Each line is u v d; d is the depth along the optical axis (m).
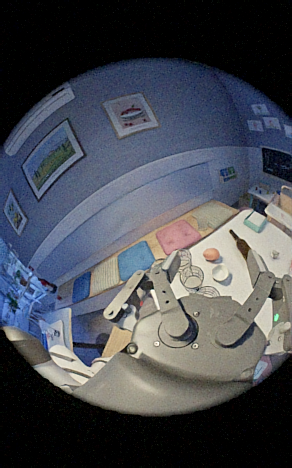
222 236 0.473
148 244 1.096
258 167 0.982
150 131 0.636
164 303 0.055
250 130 0.559
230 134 0.755
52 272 0.956
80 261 1.052
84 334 0.830
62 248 0.888
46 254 0.858
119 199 0.890
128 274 0.853
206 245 0.479
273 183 0.846
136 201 0.953
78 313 1.011
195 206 1.246
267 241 0.318
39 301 1.182
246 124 0.520
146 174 0.885
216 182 1.184
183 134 0.718
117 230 1.036
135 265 0.894
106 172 0.751
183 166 0.941
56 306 0.836
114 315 0.055
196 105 0.456
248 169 1.217
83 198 0.792
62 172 0.548
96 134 0.497
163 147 0.771
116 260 1.058
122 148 0.671
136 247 1.067
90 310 1.027
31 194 0.462
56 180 0.557
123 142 0.638
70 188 0.682
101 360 0.140
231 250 0.399
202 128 0.688
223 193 1.338
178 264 0.122
